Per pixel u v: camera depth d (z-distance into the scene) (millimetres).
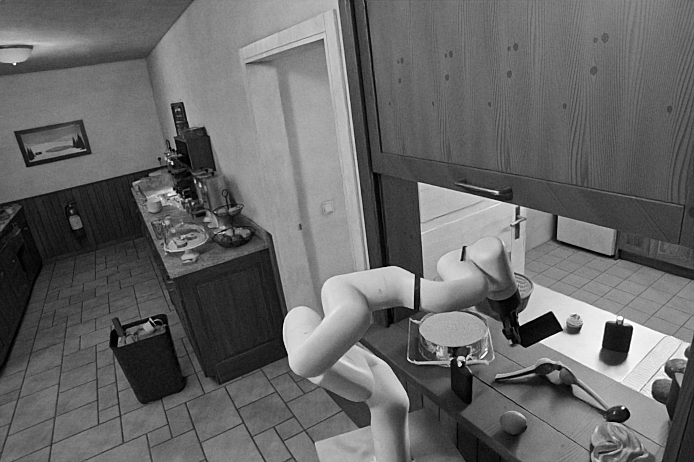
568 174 796
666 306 2952
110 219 5853
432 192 1861
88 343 3447
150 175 5601
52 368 3135
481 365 1314
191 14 2919
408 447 1041
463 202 1983
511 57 828
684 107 589
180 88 3955
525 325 988
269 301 2839
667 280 3282
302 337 801
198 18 2786
